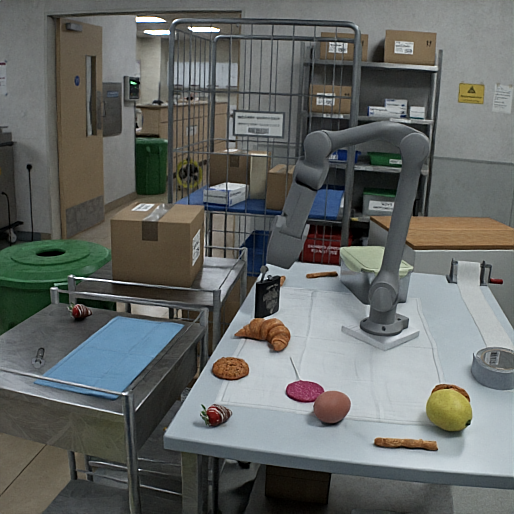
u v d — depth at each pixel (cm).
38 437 111.0
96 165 578.6
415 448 94.1
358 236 463.5
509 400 109.8
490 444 95.0
